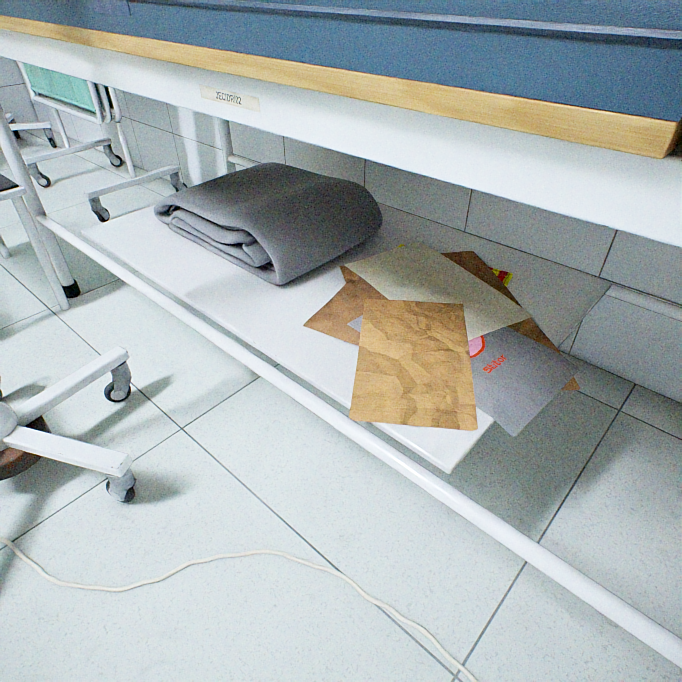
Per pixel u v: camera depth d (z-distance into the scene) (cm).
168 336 113.0
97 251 97.6
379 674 59.6
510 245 103.4
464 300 78.9
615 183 26.5
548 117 25.9
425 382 64.6
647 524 74.8
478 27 25.9
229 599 66.7
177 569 69.5
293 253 81.8
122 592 67.6
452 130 31.5
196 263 90.9
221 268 89.3
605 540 72.9
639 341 94.4
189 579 68.9
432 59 28.6
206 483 81.4
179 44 43.9
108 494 79.9
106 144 196.9
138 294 127.2
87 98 144.9
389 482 81.2
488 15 25.5
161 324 116.7
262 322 76.1
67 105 162.6
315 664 60.5
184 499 79.0
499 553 71.4
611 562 70.2
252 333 73.9
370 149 36.8
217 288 84.0
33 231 108.6
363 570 69.7
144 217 107.1
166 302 83.1
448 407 61.2
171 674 59.8
